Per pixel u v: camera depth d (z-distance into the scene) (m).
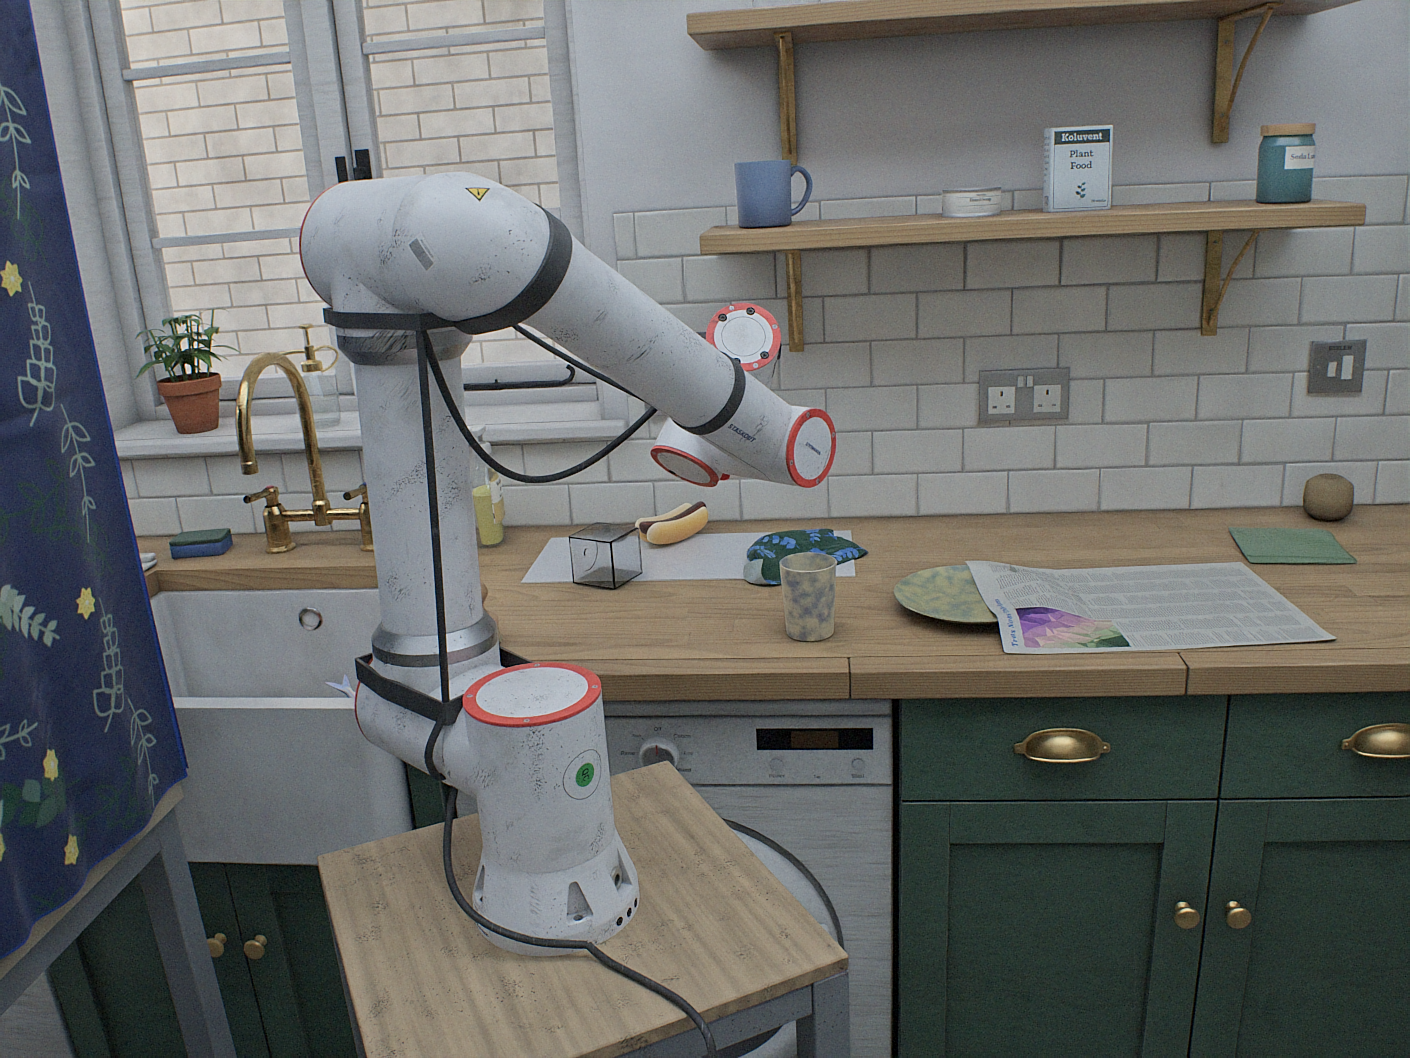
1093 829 1.428
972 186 1.769
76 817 1.145
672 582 1.711
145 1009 1.726
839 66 1.737
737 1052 1.583
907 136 1.757
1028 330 1.822
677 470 1.211
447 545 0.974
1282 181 1.545
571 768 0.914
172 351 2.103
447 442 0.956
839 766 1.458
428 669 0.983
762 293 1.854
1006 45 1.699
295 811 1.522
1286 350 1.784
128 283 2.157
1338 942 1.449
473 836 1.120
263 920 1.628
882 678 1.374
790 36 1.570
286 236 2.121
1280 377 1.798
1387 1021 1.478
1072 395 1.846
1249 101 1.682
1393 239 1.712
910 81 1.731
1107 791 1.409
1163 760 1.387
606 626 1.561
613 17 1.752
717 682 1.401
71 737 1.137
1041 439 1.874
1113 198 1.745
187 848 1.566
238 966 1.662
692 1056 0.877
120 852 1.229
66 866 1.109
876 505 1.942
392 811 1.516
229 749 1.502
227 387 2.223
